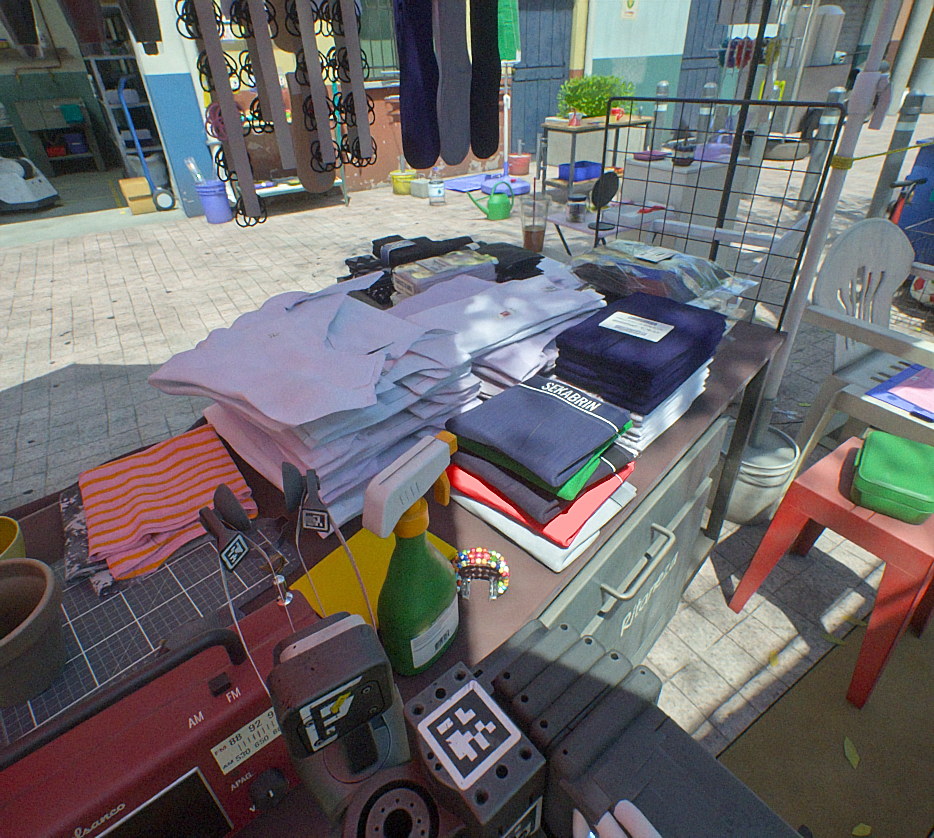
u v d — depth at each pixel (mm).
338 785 274
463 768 204
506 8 4684
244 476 768
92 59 4939
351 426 648
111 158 7770
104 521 673
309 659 252
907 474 1092
